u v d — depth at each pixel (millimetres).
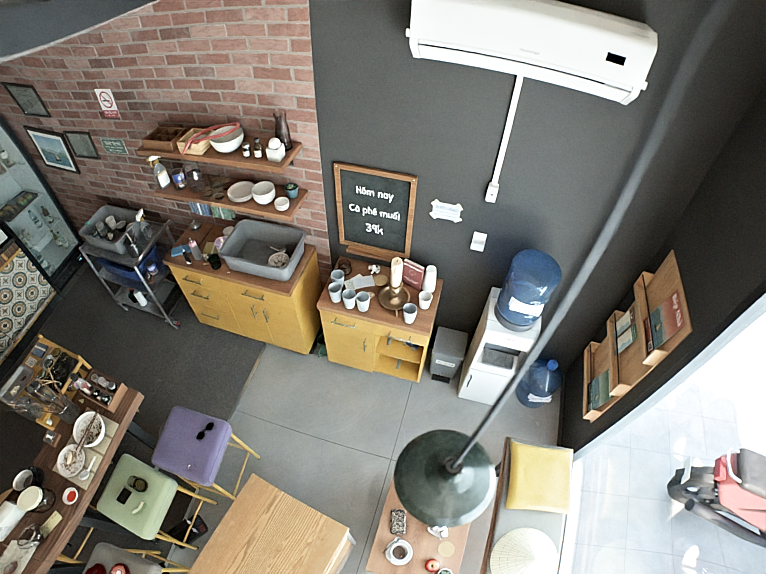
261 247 2633
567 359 2870
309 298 2793
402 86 1668
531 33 1161
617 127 1504
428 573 1864
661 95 199
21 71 2061
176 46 1726
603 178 1713
